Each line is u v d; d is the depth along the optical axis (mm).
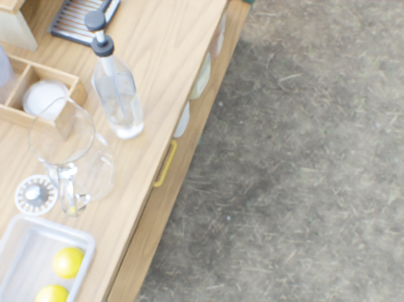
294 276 1725
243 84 2040
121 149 937
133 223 880
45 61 1016
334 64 2086
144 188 906
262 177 1874
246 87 2034
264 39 2134
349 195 1849
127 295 1456
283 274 1727
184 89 993
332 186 1863
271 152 1916
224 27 1754
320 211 1822
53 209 888
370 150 1926
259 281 1716
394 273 1733
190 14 1070
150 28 1053
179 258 1745
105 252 857
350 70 2075
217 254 1752
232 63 2081
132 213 887
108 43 691
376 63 2091
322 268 1737
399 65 2088
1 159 926
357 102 2012
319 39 2137
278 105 2002
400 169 1895
